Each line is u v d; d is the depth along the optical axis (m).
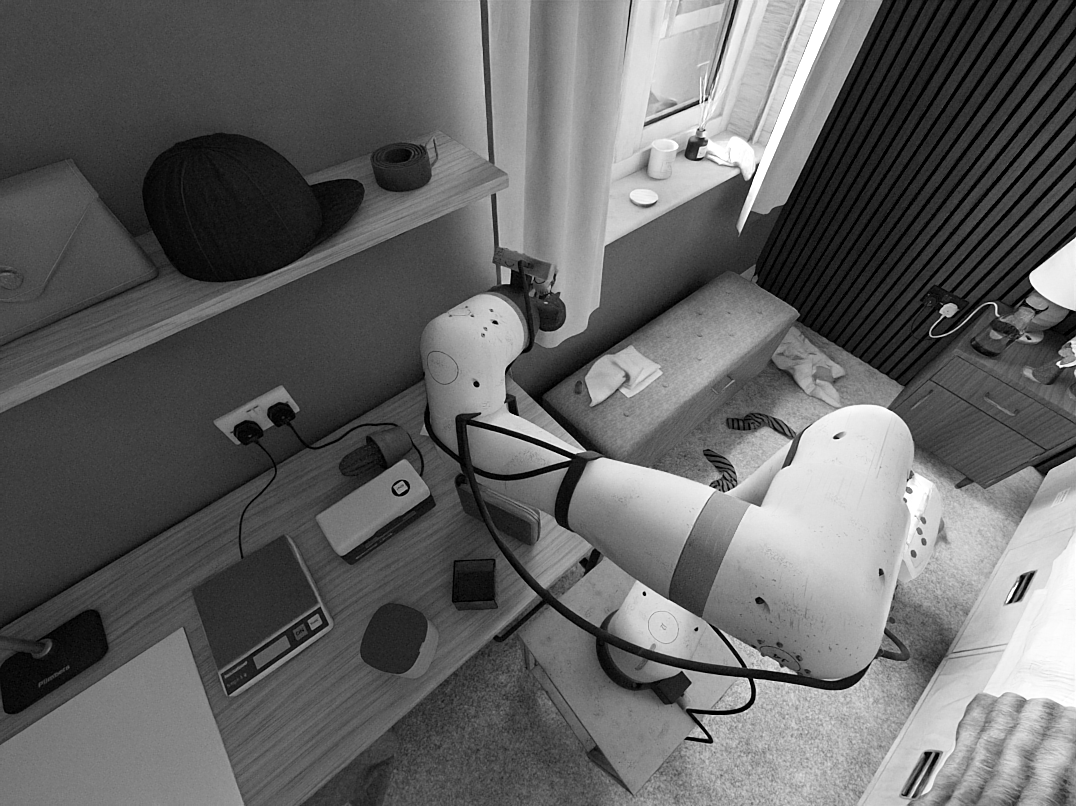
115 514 0.865
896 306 1.967
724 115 1.628
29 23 0.438
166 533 0.943
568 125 0.823
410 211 0.643
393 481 0.908
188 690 0.776
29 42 0.446
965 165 1.549
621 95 1.268
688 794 1.274
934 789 0.857
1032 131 1.382
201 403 0.837
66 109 0.493
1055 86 1.303
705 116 1.473
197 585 0.883
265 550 0.893
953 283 1.760
